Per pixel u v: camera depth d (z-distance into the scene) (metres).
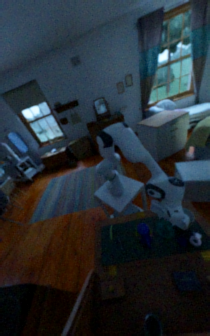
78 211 2.023
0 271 1.611
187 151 2.219
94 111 3.232
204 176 1.315
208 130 1.646
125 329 0.481
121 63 2.648
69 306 0.777
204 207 1.437
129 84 2.882
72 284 1.246
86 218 1.857
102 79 2.807
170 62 2.763
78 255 1.457
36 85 2.861
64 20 1.713
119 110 3.252
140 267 0.621
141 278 0.586
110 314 0.525
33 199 2.756
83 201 2.173
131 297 0.546
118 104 3.158
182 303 0.488
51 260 1.512
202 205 1.463
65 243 1.636
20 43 1.832
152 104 3.299
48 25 1.685
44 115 3.320
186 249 0.619
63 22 1.746
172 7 2.231
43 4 1.327
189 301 0.486
